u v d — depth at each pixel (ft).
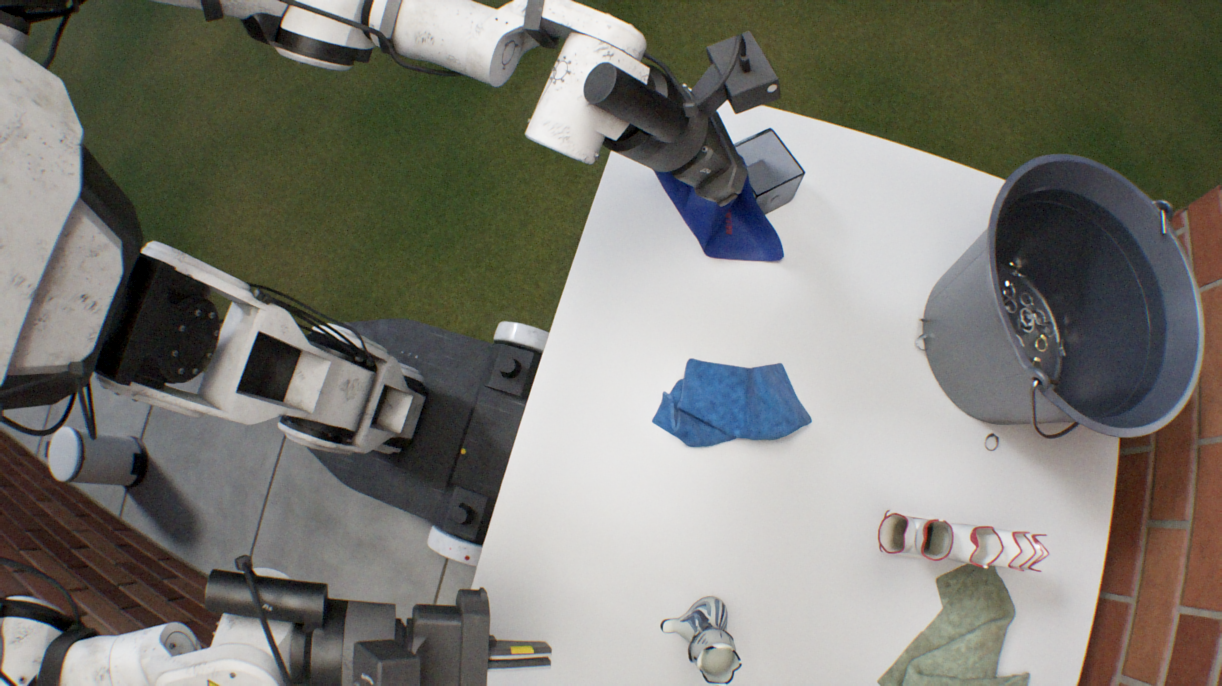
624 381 2.248
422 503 4.101
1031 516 1.988
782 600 1.989
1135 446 2.182
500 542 2.107
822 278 2.314
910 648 1.872
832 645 1.926
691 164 1.769
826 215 2.389
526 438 2.210
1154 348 1.584
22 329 0.900
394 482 4.154
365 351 2.791
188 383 5.072
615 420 2.210
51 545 3.400
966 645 1.792
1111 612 1.985
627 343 2.288
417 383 3.904
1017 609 1.890
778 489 2.102
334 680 1.173
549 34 1.497
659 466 2.153
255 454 4.836
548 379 2.267
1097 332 1.922
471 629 1.380
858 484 2.085
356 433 2.997
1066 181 1.673
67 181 0.905
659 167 1.732
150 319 1.477
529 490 2.156
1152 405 1.432
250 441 4.872
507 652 1.436
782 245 2.362
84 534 3.946
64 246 0.977
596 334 2.305
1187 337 1.452
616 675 1.949
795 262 2.339
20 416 5.106
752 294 2.313
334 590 4.469
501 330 4.408
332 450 2.791
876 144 2.475
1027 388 1.577
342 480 4.176
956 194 2.388
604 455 2.176
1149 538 1.908
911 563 1.986
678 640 1.973
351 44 1.435
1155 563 1.821
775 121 2.530
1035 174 1.634
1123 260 1.729
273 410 2.170
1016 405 1.723
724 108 2.562
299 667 1.175
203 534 4.645
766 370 2.051
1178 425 1.912
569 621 2.014
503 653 1.430
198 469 4.822
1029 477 2.031
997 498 2.022
